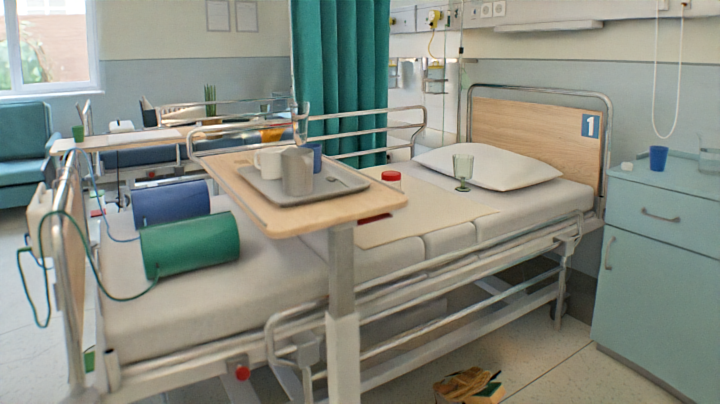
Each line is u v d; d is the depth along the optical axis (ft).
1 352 6.016
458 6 9.254
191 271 4.086
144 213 4.910
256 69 16.184
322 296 3.832
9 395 5.324
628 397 4.994
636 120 6.505
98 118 13.665
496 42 8.760
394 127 8.144
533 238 5.696
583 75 7.222
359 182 4.126
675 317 4.783
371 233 4.868
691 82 5.756
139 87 14.216
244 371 3.434
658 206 4.924
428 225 5.066
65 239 3.260
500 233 5.359
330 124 9.137
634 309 5.207
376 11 9.640
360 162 9.858
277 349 3.661
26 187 10.538
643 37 6.312
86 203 12.157
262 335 3.802
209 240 4.039
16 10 12.586
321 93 8.793
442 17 9.656
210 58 15.295
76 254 3.836
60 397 5.157
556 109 7.122
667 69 6.039
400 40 11.530
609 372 5.390
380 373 4.831
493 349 6.062
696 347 4.647
